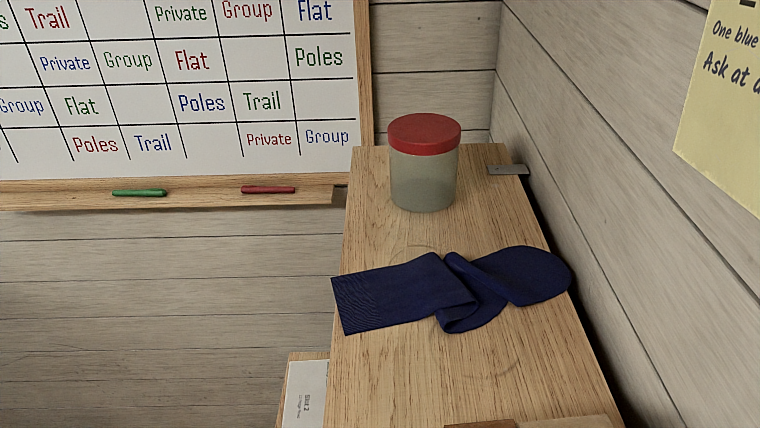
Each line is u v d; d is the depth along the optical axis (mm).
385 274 633
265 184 1228
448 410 477
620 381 521
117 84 1099
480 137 1183
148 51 1060
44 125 1152
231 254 1375
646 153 458
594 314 584
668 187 423
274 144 1177
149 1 1005
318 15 1019
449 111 1146
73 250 1368
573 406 477
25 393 1704
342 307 589
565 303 587
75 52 1061
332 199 1192
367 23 1020
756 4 313
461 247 677
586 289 606
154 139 1171
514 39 923
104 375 1651
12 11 1016
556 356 525
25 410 1755
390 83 1110
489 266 640
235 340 1559
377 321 569
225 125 1151
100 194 1222
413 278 619
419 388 498
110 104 1124
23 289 1446
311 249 1365
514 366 516
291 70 1081
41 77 1091
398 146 699
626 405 508
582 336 546
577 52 618
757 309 322
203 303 1476
